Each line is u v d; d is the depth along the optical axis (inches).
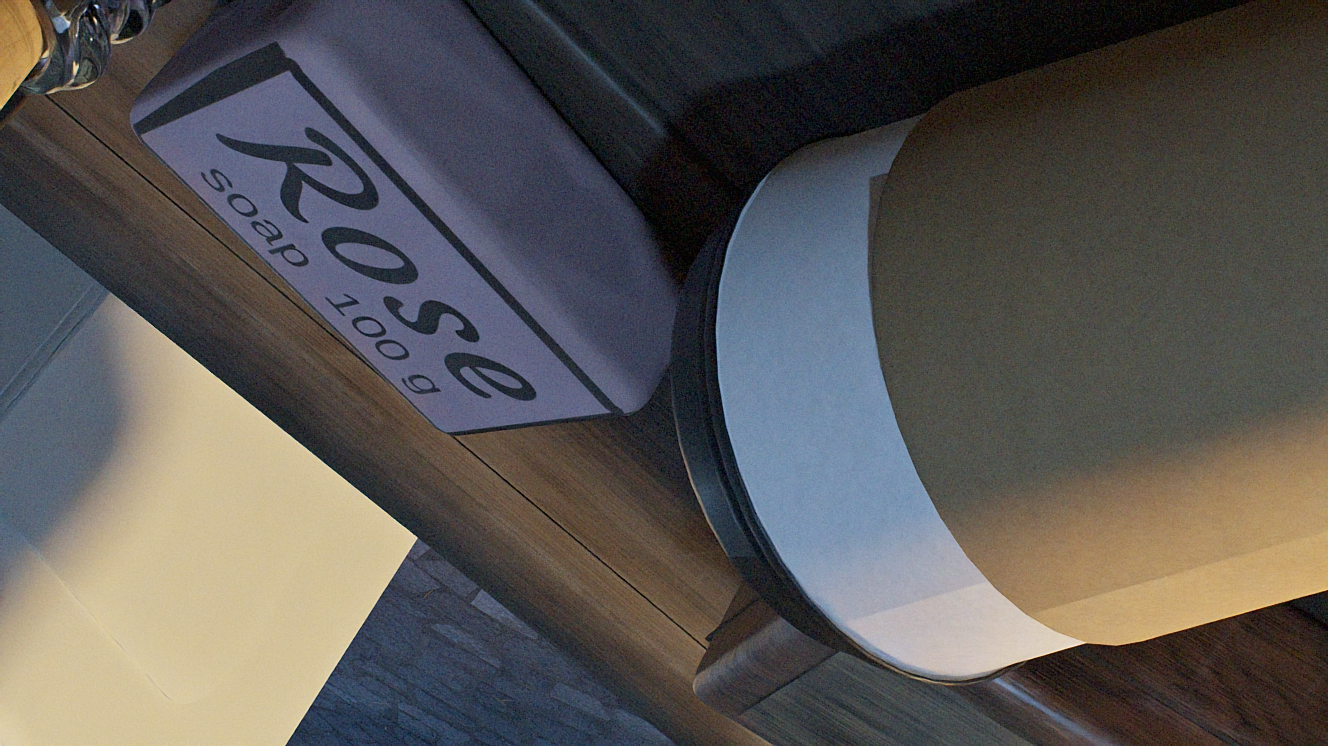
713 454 6.92
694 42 8.45
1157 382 5.60
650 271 9.58
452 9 8.76
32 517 33.95
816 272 6.64
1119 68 6.07
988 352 5.97
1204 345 5.47
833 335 6.49
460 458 13.49
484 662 118.78
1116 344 5.66
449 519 14.53
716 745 15.94
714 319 6.89
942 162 6.38
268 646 42.31
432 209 8.70
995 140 6.24
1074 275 5.75
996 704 9.16
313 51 8.20
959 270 6.08
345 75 8.29
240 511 39.85
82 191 12.73
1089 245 5.73
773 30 8.14
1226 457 5.59
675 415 7.26
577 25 8.76
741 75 8.49
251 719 42.38
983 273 6.01
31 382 33.23
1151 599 6.25
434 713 133.73
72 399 34.19
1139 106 5.81
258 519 40.53
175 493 37.64
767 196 7.19
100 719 37.36
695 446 7.11
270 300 12.79
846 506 6.57
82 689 36.62
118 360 35.10
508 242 8.89
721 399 6.80
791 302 6.68
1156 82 5.84
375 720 141.87
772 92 8.49
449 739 137.07
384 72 8.43
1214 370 5.47
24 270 35.43
